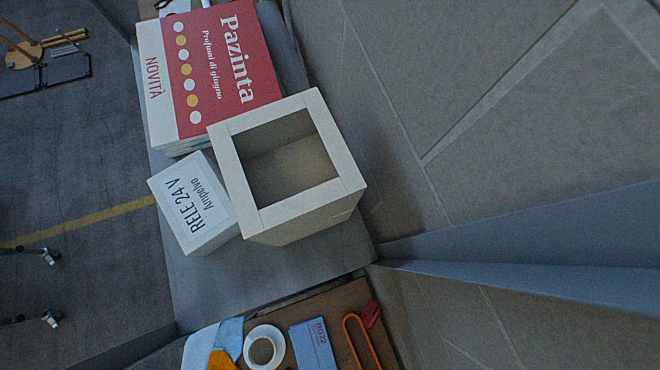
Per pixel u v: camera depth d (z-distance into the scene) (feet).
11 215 6.120
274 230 1.020
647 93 0.319
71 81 7.257
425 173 0.939
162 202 1.569
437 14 0.620
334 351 2.905
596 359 0.512
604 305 0.281
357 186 0.993
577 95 0.393
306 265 1.715
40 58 7.431
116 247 5.916
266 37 2.287
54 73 7.239
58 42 7.564
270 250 1.742
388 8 0.816
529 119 0.481
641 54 0.313
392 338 3.088
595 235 0.366
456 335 1.159
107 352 1.109
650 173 0.341
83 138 6.732
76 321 5.458
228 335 2.937
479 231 0.624
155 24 2.020
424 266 0.903
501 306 0.759
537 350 0.670
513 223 0.509
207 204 1.565
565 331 0.563
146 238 5.980
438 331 1.380
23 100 7.062
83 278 5.713
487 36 0.509
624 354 0.454
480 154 0.635
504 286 0.438
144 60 1.916
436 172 0.863
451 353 1.298
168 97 1.822
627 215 0.321
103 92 7.155
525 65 0.455
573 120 0.410
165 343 1.467
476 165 0.662
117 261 5.825
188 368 2.803
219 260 1.721
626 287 0.294
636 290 0.281
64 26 7.848
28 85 7.116
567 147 0.432
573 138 0.418
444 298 1.152
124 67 7.411
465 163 0.702
